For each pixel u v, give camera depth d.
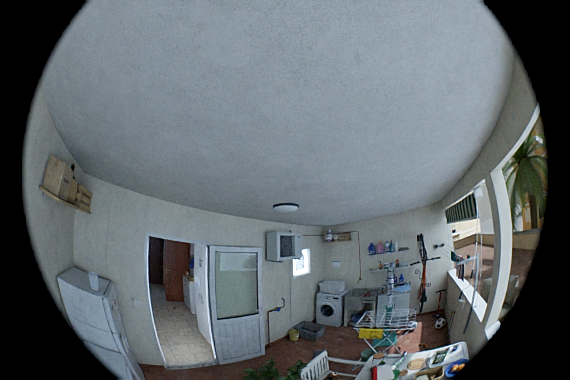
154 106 0.415
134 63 0.244
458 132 0.498
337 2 0.187
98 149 0.558
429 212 2.471
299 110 0.503
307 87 0.417
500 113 0.240
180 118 0.494
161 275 4.154
